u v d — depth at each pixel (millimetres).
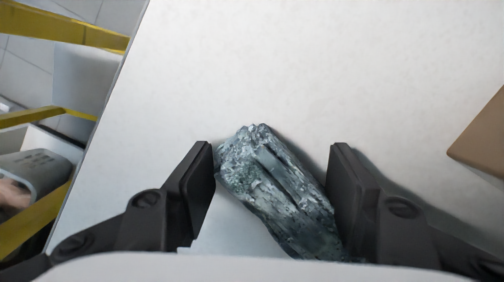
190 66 113
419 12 109
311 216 97
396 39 113
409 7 108
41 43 985
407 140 129
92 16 961
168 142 125
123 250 56
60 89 804
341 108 122
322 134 126
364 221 73
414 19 110
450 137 129
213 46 111
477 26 112
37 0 937
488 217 146
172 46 110
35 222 405
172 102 118
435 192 140
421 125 126
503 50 116
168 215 75
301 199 98
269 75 116
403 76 118
